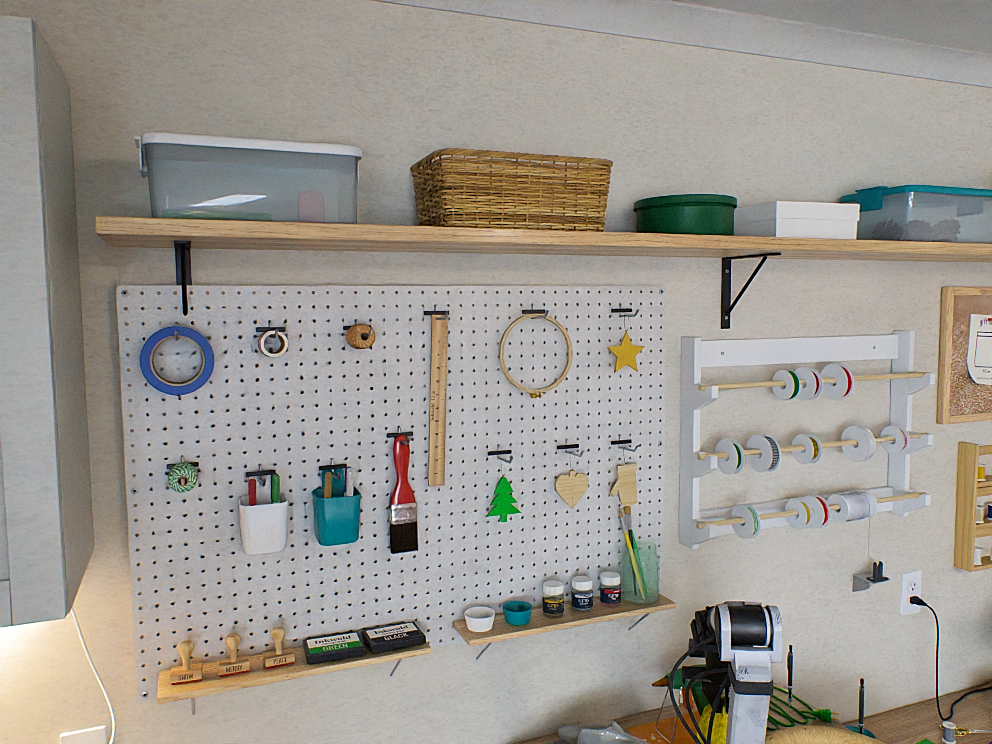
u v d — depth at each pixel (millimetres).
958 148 1986
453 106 1472
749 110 1732
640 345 1638
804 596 1900
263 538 1309
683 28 1625
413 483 1470
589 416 1604
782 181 1781
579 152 1580
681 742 1614
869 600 1985
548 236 1302
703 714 1542
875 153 1881
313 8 1363
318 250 1389
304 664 1340
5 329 947
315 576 1412
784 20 1676
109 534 1302
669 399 1708
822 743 1531
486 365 1509
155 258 1297
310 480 1396
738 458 1646
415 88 1442
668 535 1734
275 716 1430
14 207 941
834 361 1881
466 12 1462
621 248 1409
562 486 1562
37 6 1207
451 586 1515
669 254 1594
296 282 1387
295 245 1271
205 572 1339
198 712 1378
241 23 1321
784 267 1802
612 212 1619
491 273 1527
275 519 1311
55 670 1286
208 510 1333
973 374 2031
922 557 2047
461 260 1501
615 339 1614
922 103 1928
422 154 1457
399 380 1445
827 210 1582
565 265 1587
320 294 1378
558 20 1530
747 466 1804
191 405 1311
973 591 2134
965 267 2028
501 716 1608
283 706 1434
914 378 1891
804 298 1831
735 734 1183
